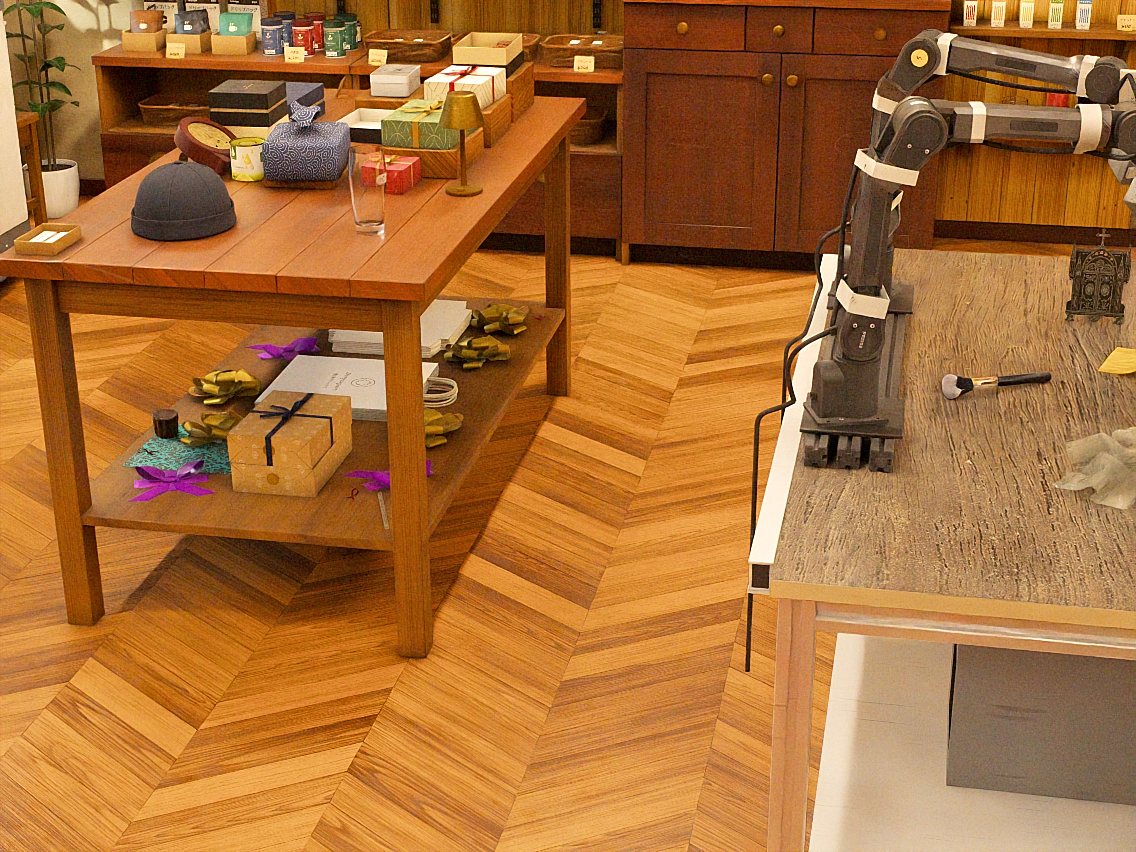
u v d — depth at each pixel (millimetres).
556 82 5980
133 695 3277
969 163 5821
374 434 3790
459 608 3579
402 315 3131
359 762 3070
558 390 4635
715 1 5275
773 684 3302
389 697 3267
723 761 3068
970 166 5825
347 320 3174
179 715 3213
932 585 2081
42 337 3288
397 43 5704
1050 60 2681
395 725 3179
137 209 3327
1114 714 2488
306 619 3540
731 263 5656
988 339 2857
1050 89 2746
